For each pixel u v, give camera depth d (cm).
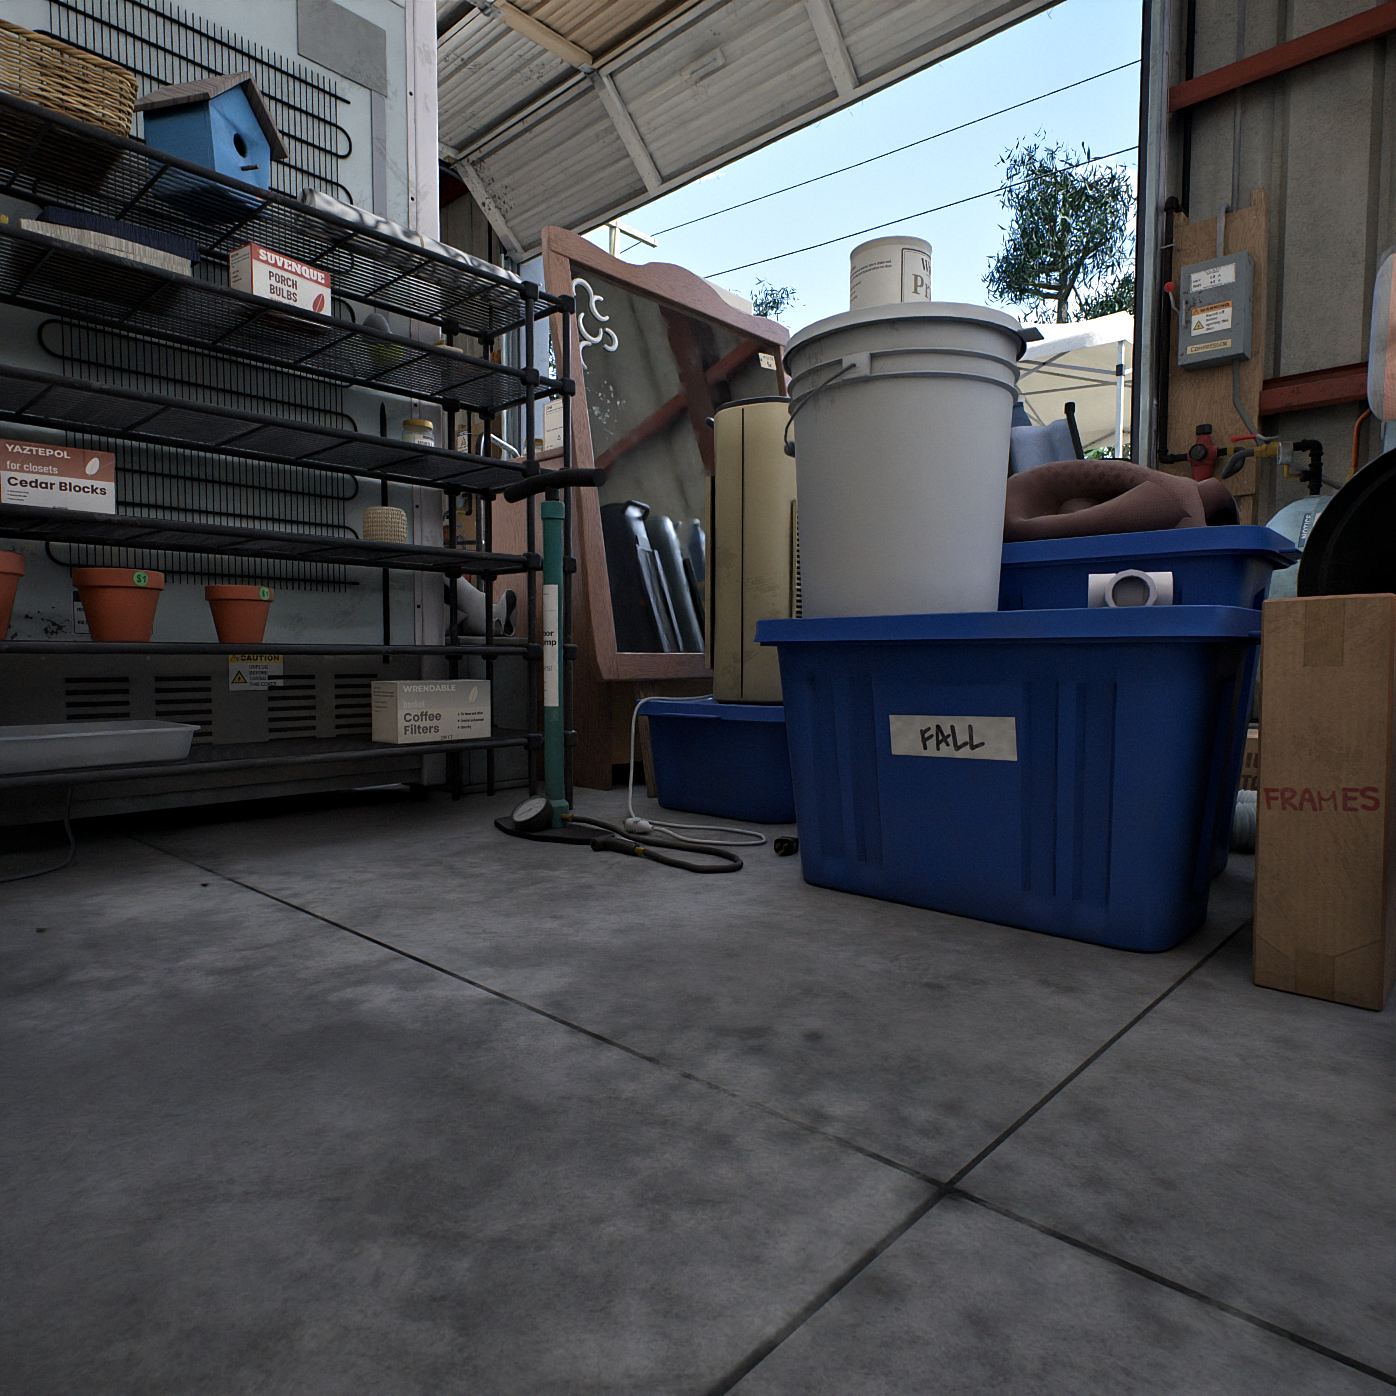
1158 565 121.4
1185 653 91.4
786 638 119.2
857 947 98.9
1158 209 318.2
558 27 428.7
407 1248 48.5
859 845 119.3
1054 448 201.5
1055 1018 79.6
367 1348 41.6
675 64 436.0
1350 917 81.9
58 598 147.4
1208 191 329.5
